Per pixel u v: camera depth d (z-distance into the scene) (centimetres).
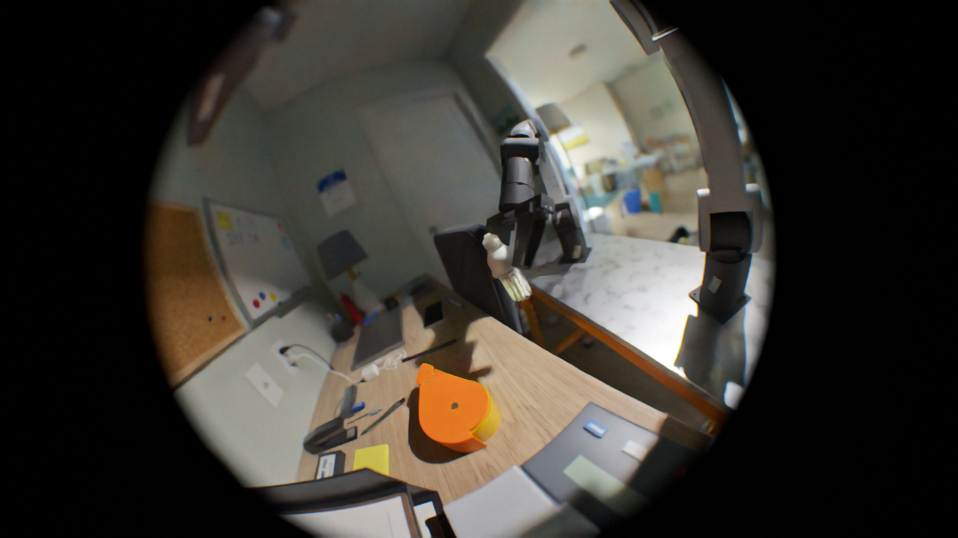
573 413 15.6
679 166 172.9
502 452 14.8
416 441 20.3
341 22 41.3
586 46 114.1
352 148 104.4
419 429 22.7
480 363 33.7
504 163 30.2
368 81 99.8
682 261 20.9
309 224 98.3
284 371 33.3
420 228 124.5
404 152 124.5
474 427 16.4
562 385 20.6
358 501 6.7
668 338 13.9
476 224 45.8
